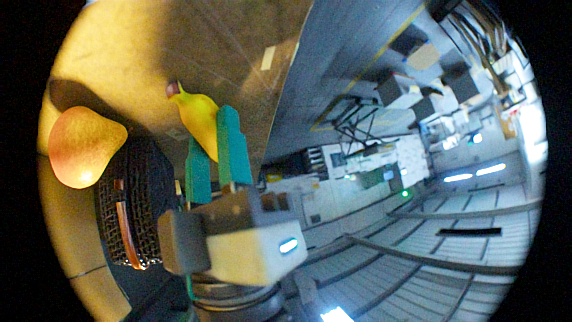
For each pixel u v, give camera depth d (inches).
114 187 3.89
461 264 53.71
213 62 3.66
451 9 15.68
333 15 29.71
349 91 71.58
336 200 247.52
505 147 104.36
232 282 2.47
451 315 25.98
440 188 277.76
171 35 2.26
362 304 82.74
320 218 228.75
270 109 7.30
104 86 2.16
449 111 137.45
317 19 30.84
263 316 2.33
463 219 118.17
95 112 2.41
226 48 3.34
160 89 3.72
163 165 7.99
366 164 183.15
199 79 4.09
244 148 4.75
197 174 4.95
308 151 169.28
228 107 4.97
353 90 71.09
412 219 210.90
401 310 58.72
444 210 176.22
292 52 4.09
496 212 65.61
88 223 4.42
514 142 80.75
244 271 2.34
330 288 119.26
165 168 8.38
